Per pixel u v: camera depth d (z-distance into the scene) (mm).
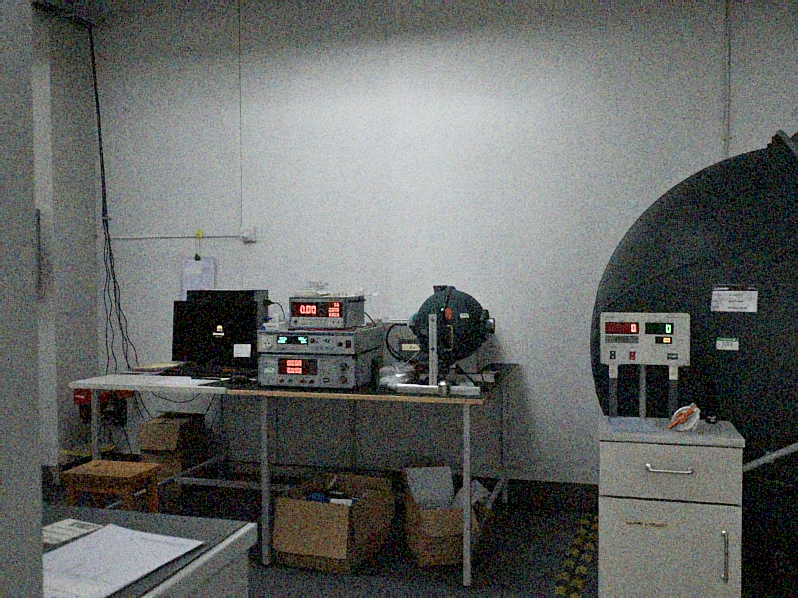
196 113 4514
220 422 4459
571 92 3933
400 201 4198
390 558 3262
